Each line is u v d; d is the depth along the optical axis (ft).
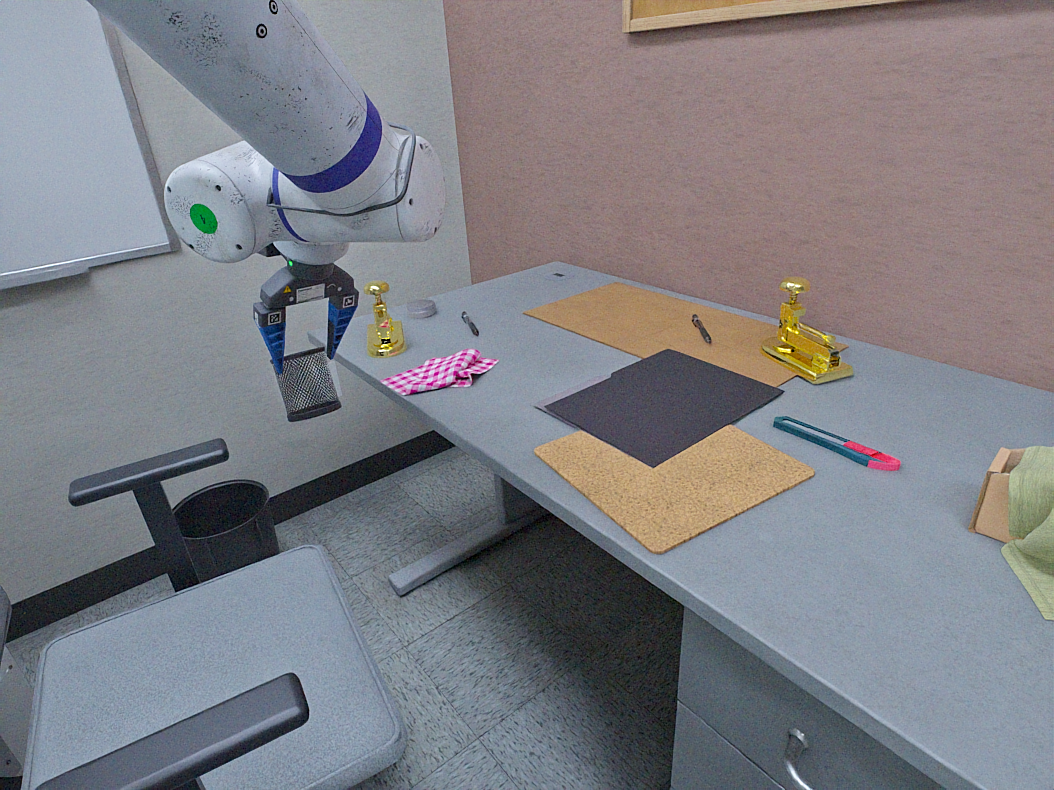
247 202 1.918
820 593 1.955
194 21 1.188
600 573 5.440
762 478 2.488
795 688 1.861
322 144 1.581
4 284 4.225
